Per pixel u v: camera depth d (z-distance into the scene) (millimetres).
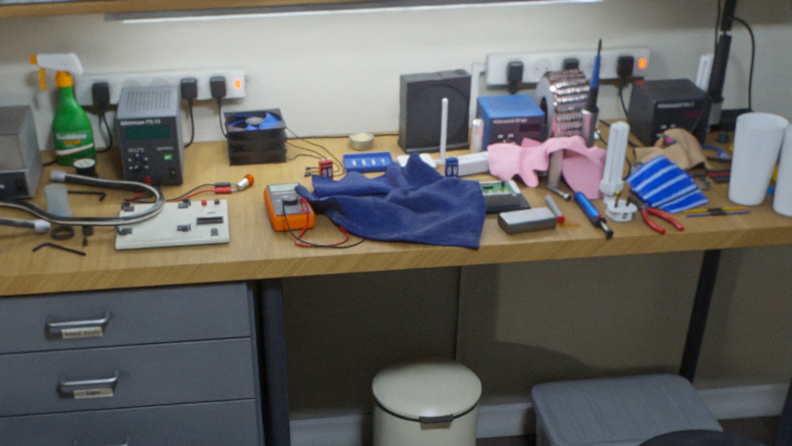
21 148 1992
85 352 1916
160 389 1980
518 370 2752
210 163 2195
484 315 2643
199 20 2156
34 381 1941
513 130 2157
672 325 2721
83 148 2175
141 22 2146
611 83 2326
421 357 2475
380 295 2578
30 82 2192
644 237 1885
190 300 1877
